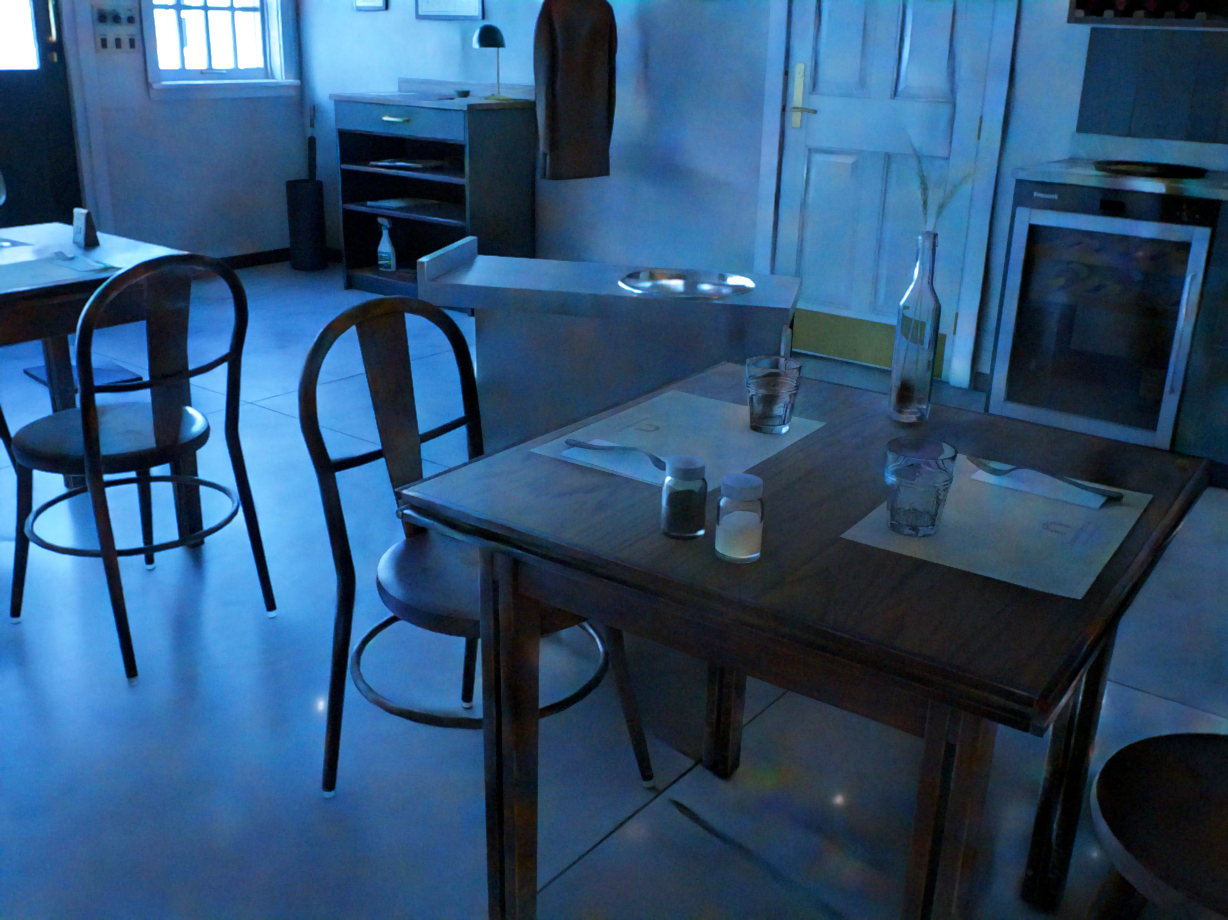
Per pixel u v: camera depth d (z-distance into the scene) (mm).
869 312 4844
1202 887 1222
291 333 5187
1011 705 1051
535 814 1632
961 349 4619
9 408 4084
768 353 2286
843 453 1612
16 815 1992
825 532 1351
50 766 2127
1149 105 3979
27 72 5417
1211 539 3279
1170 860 1264
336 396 4321
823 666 1241
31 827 1963
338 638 1931
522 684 1535
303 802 2054
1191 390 3585
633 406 1789
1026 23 4166
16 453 2391
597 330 2345
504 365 2412
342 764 2164
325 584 2863
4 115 5379
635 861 1933
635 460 1552
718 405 1805
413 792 2091
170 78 6060
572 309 2340
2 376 4449
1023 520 1401
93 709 2310
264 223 6614
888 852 1971
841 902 1853
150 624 2645
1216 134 3881
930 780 1190
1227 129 3854
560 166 5055
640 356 2344
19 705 2314
